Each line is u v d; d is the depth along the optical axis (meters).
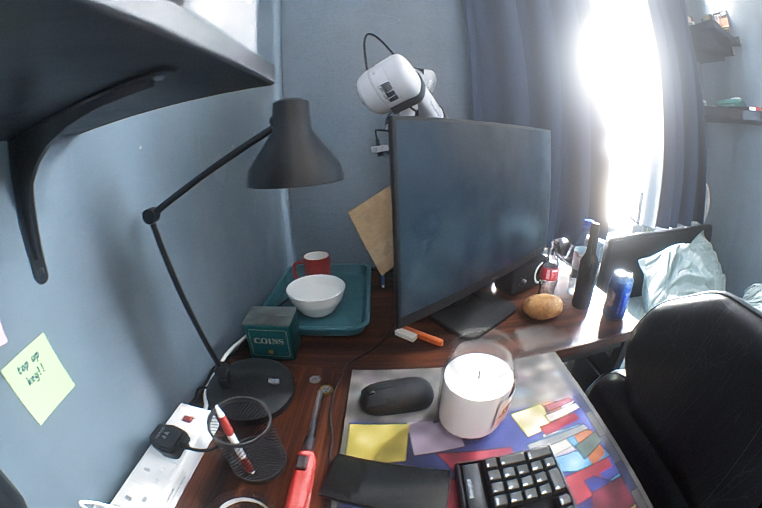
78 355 0.209
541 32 0.768
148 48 0.096
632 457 0.198
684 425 0.140
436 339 0.582
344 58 0.963
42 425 0.119
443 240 0.504
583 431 0.274
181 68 0.134
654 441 0.177
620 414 0.267
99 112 0.175
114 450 0.207
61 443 0.133
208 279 0.533
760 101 0.389
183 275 0.454
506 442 0.301
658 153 0.820
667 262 0.719
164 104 0.213
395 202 0.437
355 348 0.595
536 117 0.900
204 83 0.176
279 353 0.552
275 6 0.862
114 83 0.124
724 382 0.110
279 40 0.932
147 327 0.345
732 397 0.087
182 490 0.218
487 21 0.849
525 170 0.633
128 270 0.324
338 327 0.623
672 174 0.799
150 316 0.356
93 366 0.228
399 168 0.431
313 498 0.247
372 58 0.957
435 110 0.560
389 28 0.928
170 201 0.350
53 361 0.169
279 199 0.972
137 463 0.234
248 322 0.541
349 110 1.002
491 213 0.573
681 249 0.739
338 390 0.449
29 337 0.146
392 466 0.287
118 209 0.312
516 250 0.657
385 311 0.739
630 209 1.002
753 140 0.497
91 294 0.251
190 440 0.281
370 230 0.821
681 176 0.794
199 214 0.517
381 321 0.694
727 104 0.591
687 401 0.155
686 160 0.815
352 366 0.538
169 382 0.366
